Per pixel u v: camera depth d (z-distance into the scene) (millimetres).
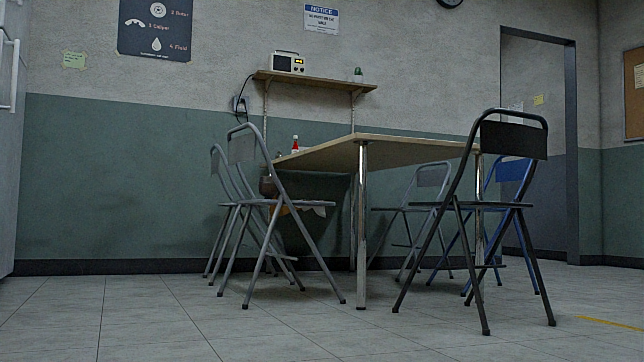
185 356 1373
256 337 1607
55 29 3120
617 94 4690
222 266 3406
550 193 5352
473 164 4249
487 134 1793
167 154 3323
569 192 4753
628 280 3507
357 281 2148
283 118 3641
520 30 4537
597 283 3287
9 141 2549
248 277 3180
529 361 1402
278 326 1776
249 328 1734
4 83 2369
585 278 3572
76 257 3083
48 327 1680
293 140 3659
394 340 1609
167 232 3291
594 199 4750
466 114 4255
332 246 3721
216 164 2862
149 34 3325
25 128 3024
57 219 3057
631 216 4503
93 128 3165
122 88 3244
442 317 2011
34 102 3051
